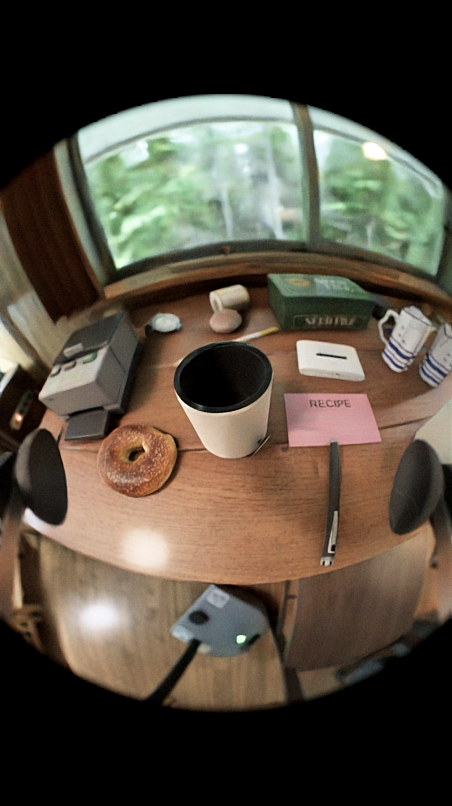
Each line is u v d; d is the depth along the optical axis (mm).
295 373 271
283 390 256
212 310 413
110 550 154
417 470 54
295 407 235
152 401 274
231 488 191
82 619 379
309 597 258
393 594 181
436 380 203
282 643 244
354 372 239
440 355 176
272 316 370
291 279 319
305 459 198
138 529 170
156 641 376
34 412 710
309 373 263
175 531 168
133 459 223
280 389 258
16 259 250
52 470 63
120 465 189
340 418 217
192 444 227
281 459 202
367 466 178
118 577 611
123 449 212
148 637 389
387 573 232
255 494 184
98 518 178
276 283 309
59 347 621
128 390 279
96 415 245
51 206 144
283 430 222
